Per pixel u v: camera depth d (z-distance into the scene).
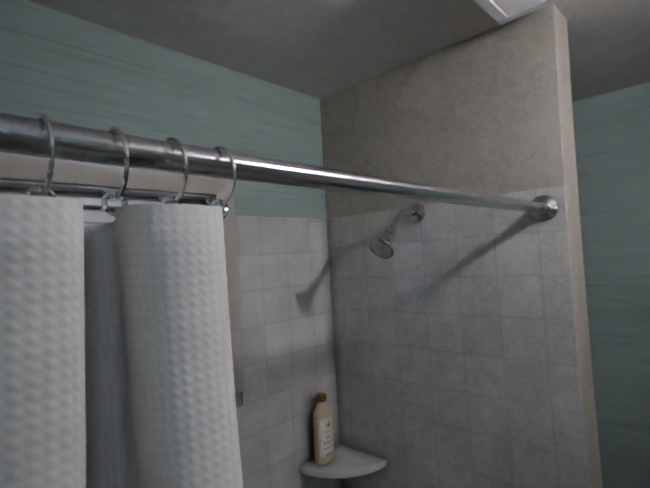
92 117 1.016
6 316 0.226
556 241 1.058
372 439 1.450
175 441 0.290
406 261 1.346
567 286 1.044
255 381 1.299
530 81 1.098
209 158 0.374
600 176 1.744
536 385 1.097
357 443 1.494
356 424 1.495
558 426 1.065
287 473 1.367
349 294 1.505
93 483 0.351
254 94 1.371
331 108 1.552
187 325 0.299
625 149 1.688
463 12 1.076
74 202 0.256
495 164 1.160
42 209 0.240
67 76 0.983
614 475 1.736
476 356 1.200
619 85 1.651
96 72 1.029
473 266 1.200
